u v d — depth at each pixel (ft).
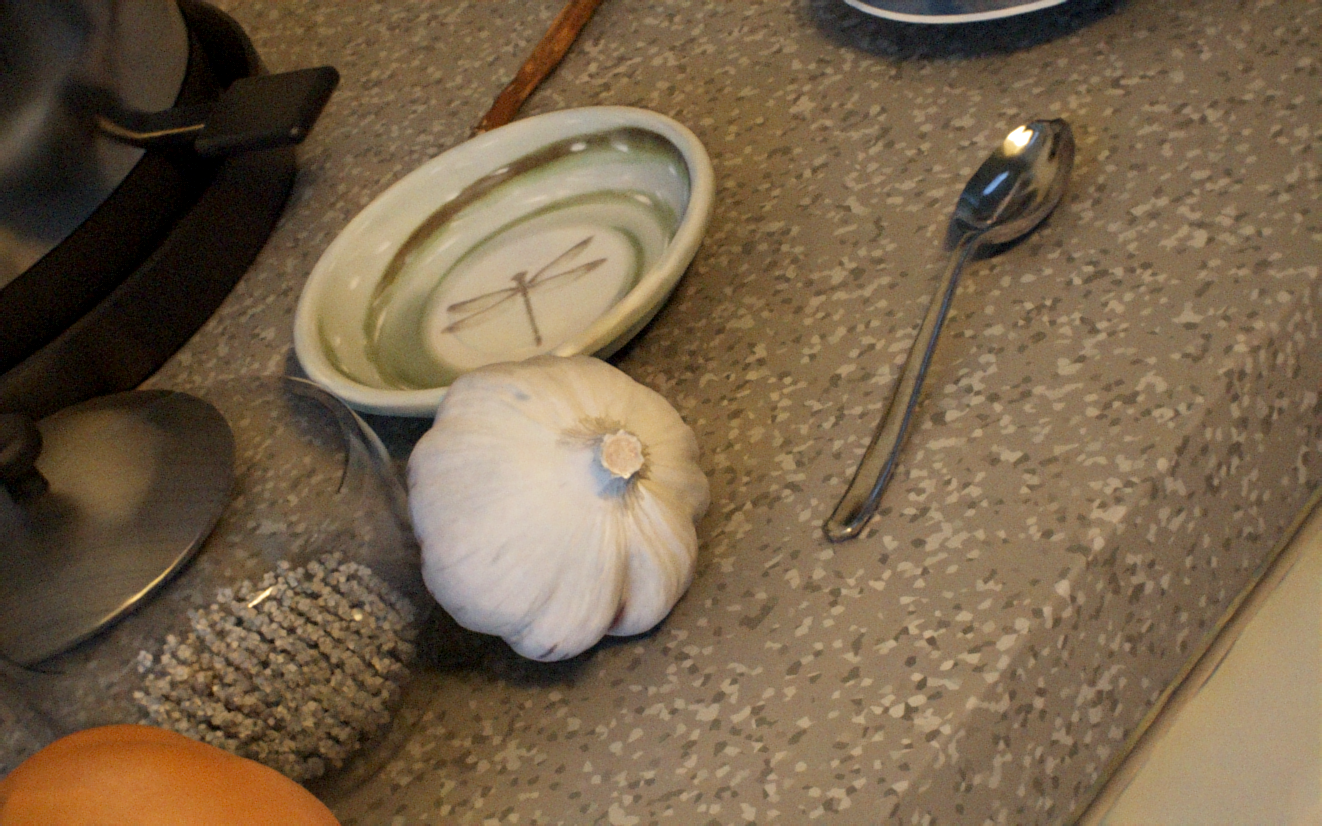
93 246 2.337
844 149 2.215
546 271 2.197
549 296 2.171
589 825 1.794
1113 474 1.841
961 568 1.833
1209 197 2.005
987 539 1.843
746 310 2.115
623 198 2.217
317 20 2.693
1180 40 2.151
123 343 2.331
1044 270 2.017
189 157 2.420
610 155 2.235
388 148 2.477
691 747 1.809
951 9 2.209
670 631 1.895
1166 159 2.054
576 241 2.211
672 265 2.054
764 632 1.860
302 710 1.909
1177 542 1.857
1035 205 2.061
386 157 2.467
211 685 1.993
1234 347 1.884
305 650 1.962
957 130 2.177
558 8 2.538
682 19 2.445
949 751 1.738
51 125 2.287
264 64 2.558
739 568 1.913
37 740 2.069
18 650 2.108
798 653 1.833
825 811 1.727
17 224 2.288
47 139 2.287
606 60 2.444
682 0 2.467
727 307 2.127
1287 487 1.930
